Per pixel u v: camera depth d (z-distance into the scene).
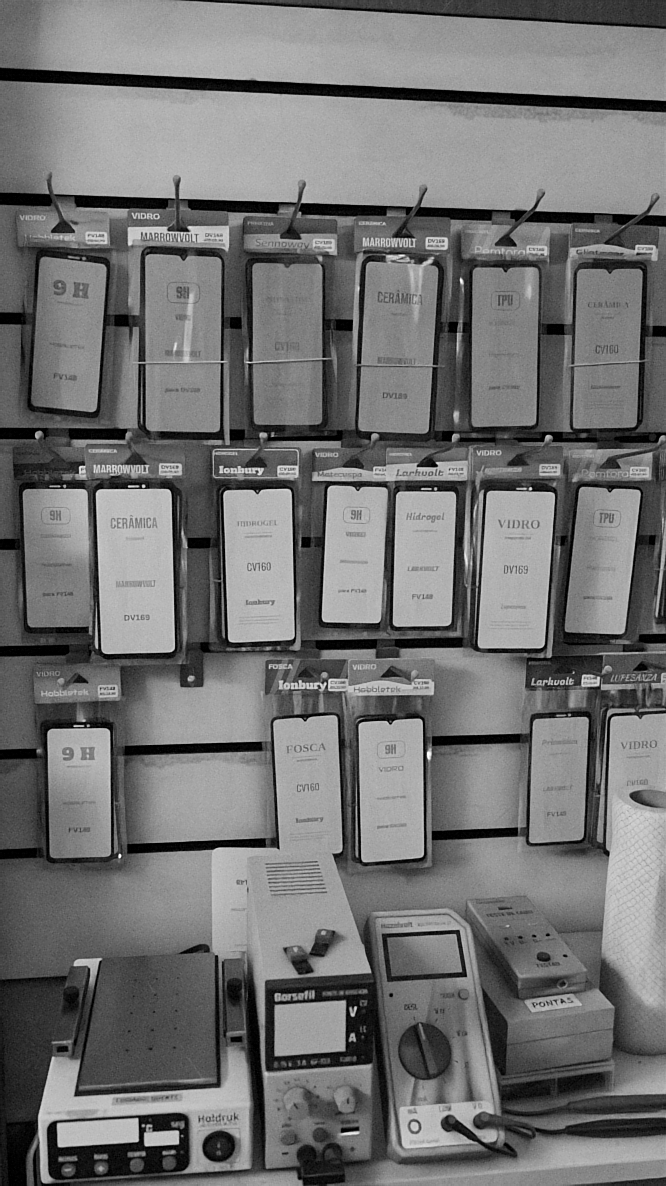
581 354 1.012
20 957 1.077
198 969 0.934
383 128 0.977
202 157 0.961
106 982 0.912
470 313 1.005
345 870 1.106
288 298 0.979
